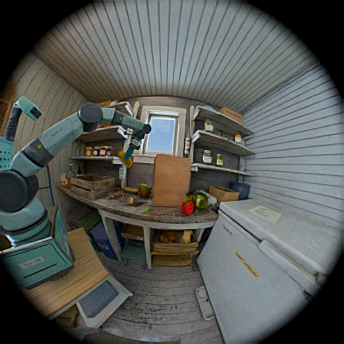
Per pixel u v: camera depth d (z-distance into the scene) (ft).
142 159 2.682
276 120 0.804
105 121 0.738
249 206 1.244
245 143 2.563
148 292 0.735
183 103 2.579
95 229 1.535
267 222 0.548
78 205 2.176
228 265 0.705
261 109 1.226
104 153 1.813
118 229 2.158
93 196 1.252
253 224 0.663
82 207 2.228
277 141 0.995
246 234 0.718
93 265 0.368
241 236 0.800
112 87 1.525
